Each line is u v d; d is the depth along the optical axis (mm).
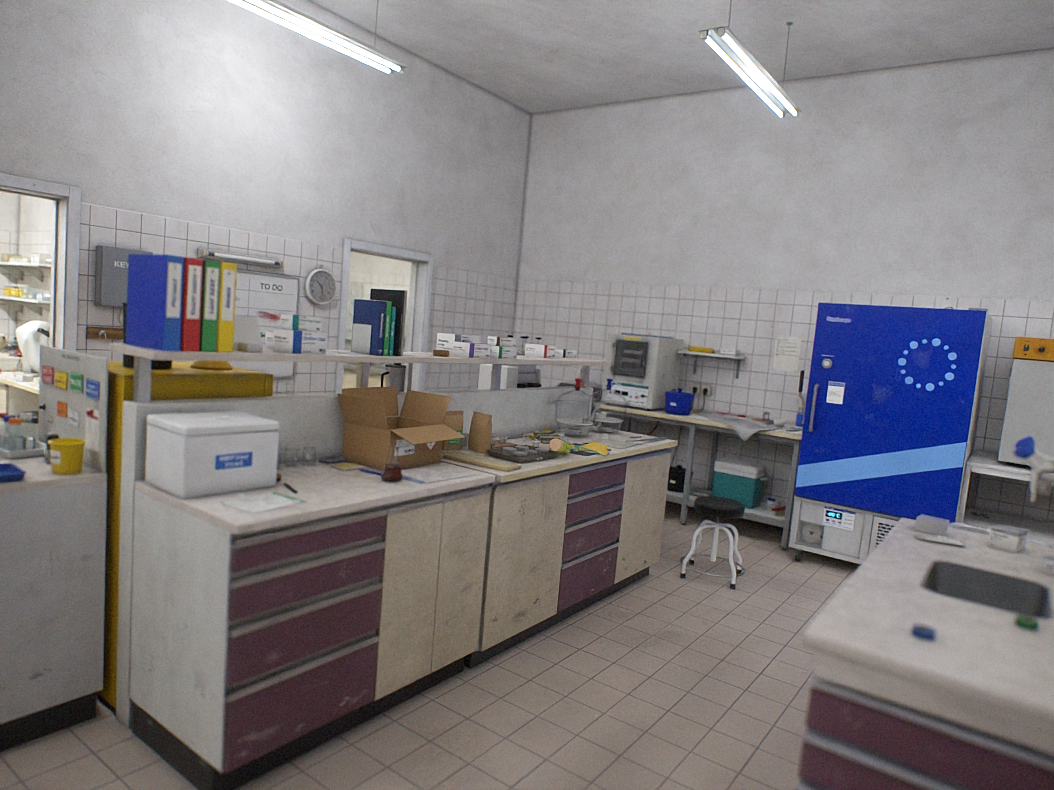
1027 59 4889
